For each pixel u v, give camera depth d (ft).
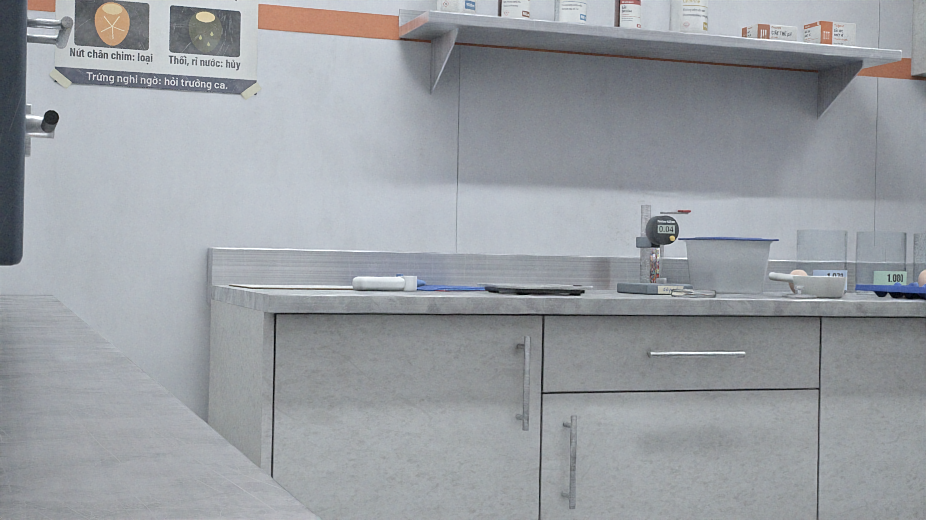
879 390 8.550
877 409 8.545
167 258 9.093
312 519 1.038
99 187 8.938
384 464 7.423
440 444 7.536
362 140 9.559
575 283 9.906
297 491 7.255
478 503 7.616
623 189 10.274
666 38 9.583
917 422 8.651
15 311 4.505
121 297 8.991
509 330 7.676
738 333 8.195
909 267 10.928
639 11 9.803
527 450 7.718
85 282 8.911
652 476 7.997
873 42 11.049
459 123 9.812
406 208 9.675
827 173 10.906
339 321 7.330
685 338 8.069
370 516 7.397
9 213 3.920
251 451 7.439
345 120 9.515
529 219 10.007
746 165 10.646
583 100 10.154
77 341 3.053
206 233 9.182
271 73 9.331
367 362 7.386
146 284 9.046
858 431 8.497
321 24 9.447
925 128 11.232
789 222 10.785
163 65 9.070
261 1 9.304
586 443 7.847
